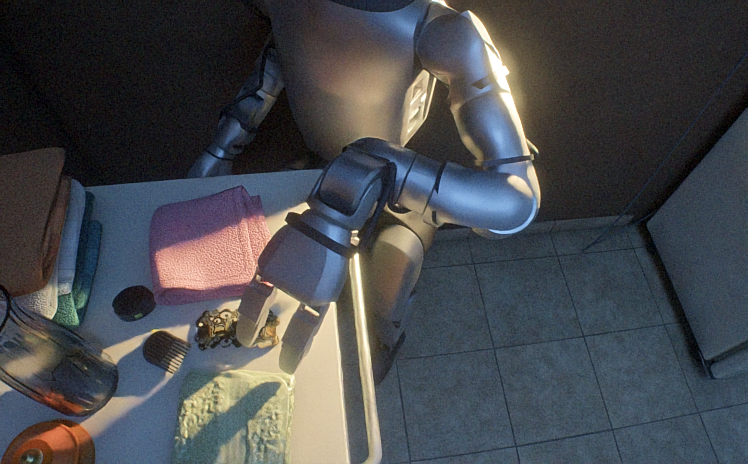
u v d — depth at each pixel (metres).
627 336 1.522
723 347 1.310
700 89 1.183
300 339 0.488
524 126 1.240
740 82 1.174
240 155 1.207
